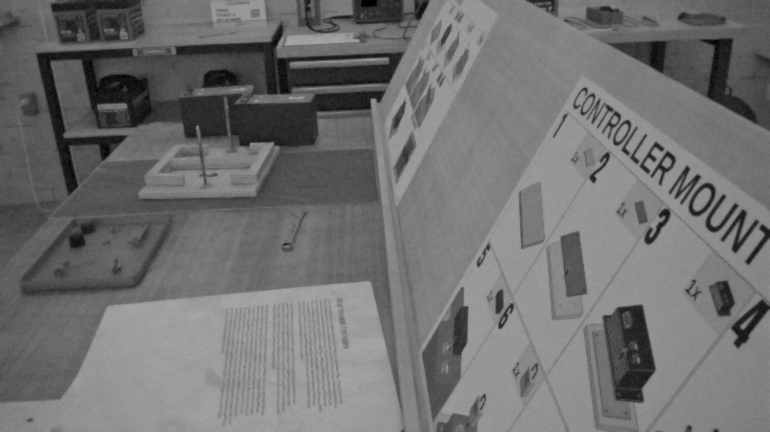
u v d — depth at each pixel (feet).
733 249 1.101
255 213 3.604
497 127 2.424
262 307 2.745
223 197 3.796
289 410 2.172
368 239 3.274
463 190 2.497
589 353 1.357
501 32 2.856
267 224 3.472
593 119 1.748
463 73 3.163
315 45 8.686
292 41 8.943
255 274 3.000
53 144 11.542
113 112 9.844
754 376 0.963
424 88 3.839
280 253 3.174
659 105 1.485
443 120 3.171
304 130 4.564
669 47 11.348
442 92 3.400
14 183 11.778
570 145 1.813
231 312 2.718
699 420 1.025
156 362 2.430
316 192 3.827
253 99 4.593
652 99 1.522
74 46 9.333
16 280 3.028
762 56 11.471
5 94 11.183
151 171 3.936
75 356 2.486
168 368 2.395
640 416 1.148
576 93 1.909
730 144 1.214
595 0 11.005
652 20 9.328
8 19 10.366
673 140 1.383
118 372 2.384
